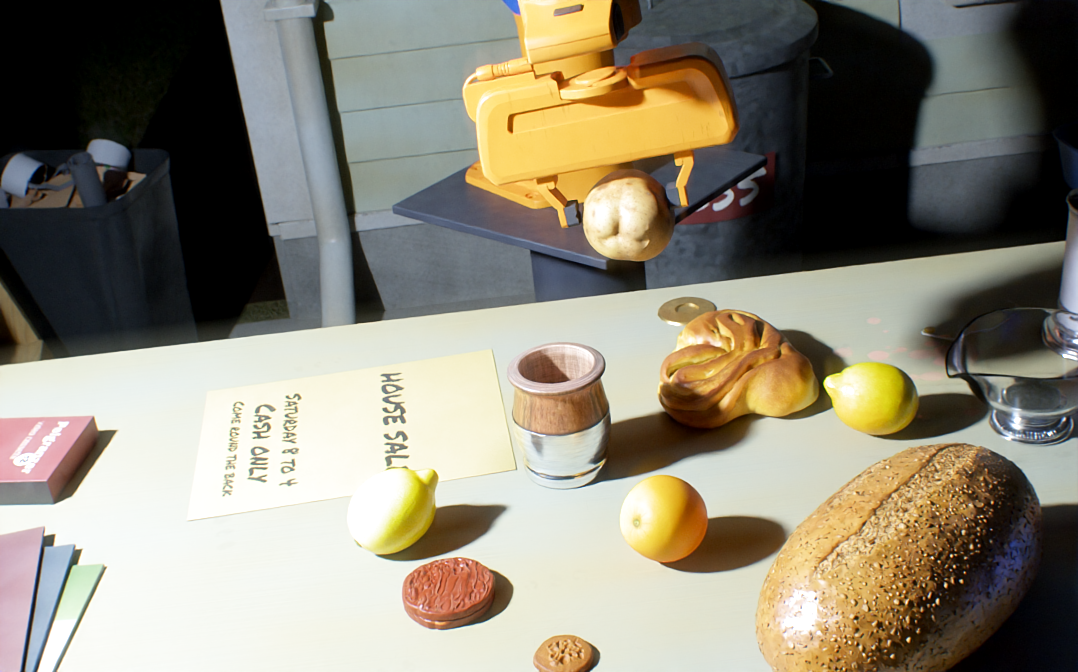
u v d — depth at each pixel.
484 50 2.921
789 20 2.492
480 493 1.178
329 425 1.297
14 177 2.684
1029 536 0.952
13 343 2.554
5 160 2.838
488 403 1.303
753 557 1.067
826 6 2.919
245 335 3.129
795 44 2.448
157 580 1.118
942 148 3.055
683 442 1.214
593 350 1.169
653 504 1.036
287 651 1.027
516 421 1.162
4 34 5.580
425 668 0.995
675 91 1.058
